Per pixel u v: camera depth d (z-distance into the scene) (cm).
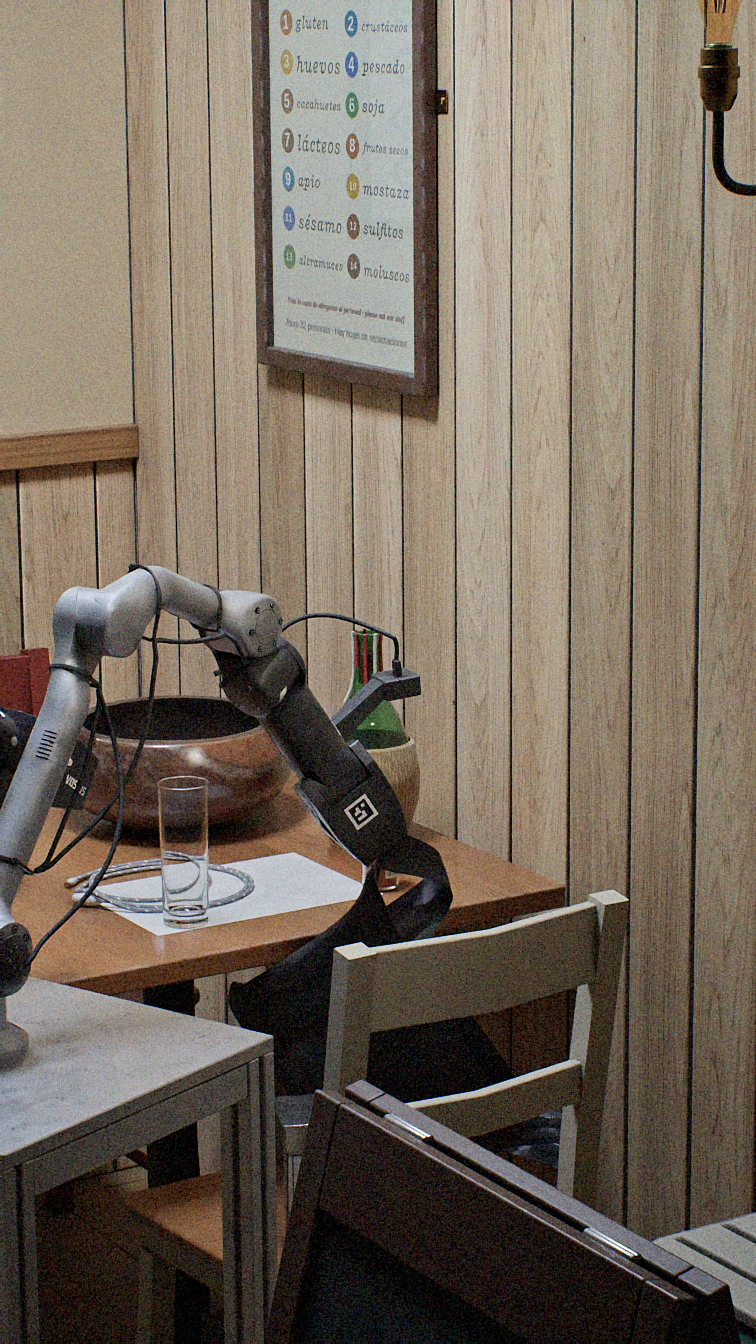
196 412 444.6
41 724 311.6
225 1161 313.6
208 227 435.0
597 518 364.0
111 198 453.0
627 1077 372.9
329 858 385.0
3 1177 281.9
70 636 314.1
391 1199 250.6
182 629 456.3
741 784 346.7
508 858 389.1
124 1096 295.7
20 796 309.2
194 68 432.9
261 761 391.7
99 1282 443.2
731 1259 283.4
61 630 314.9
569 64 357.8
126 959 346.8
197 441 445.4
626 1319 224.5
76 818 403.9
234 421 435.3
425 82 380.2
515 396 375.3
